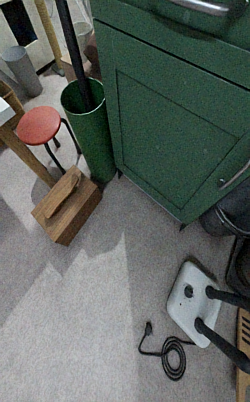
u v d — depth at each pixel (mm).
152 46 287
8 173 976
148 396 577
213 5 174
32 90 1235
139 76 347
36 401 572
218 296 552
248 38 202
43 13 1101
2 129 535
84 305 692
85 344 638
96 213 868
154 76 322
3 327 661
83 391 582
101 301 698
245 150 292
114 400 573
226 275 733
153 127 433
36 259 771
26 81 1170
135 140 538
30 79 1178
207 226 771
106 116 616
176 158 452
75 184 711
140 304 694
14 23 1440
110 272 746
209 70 248
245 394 578
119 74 393
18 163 1008
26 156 659
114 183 946
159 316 676
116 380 594
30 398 575
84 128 579
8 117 497
